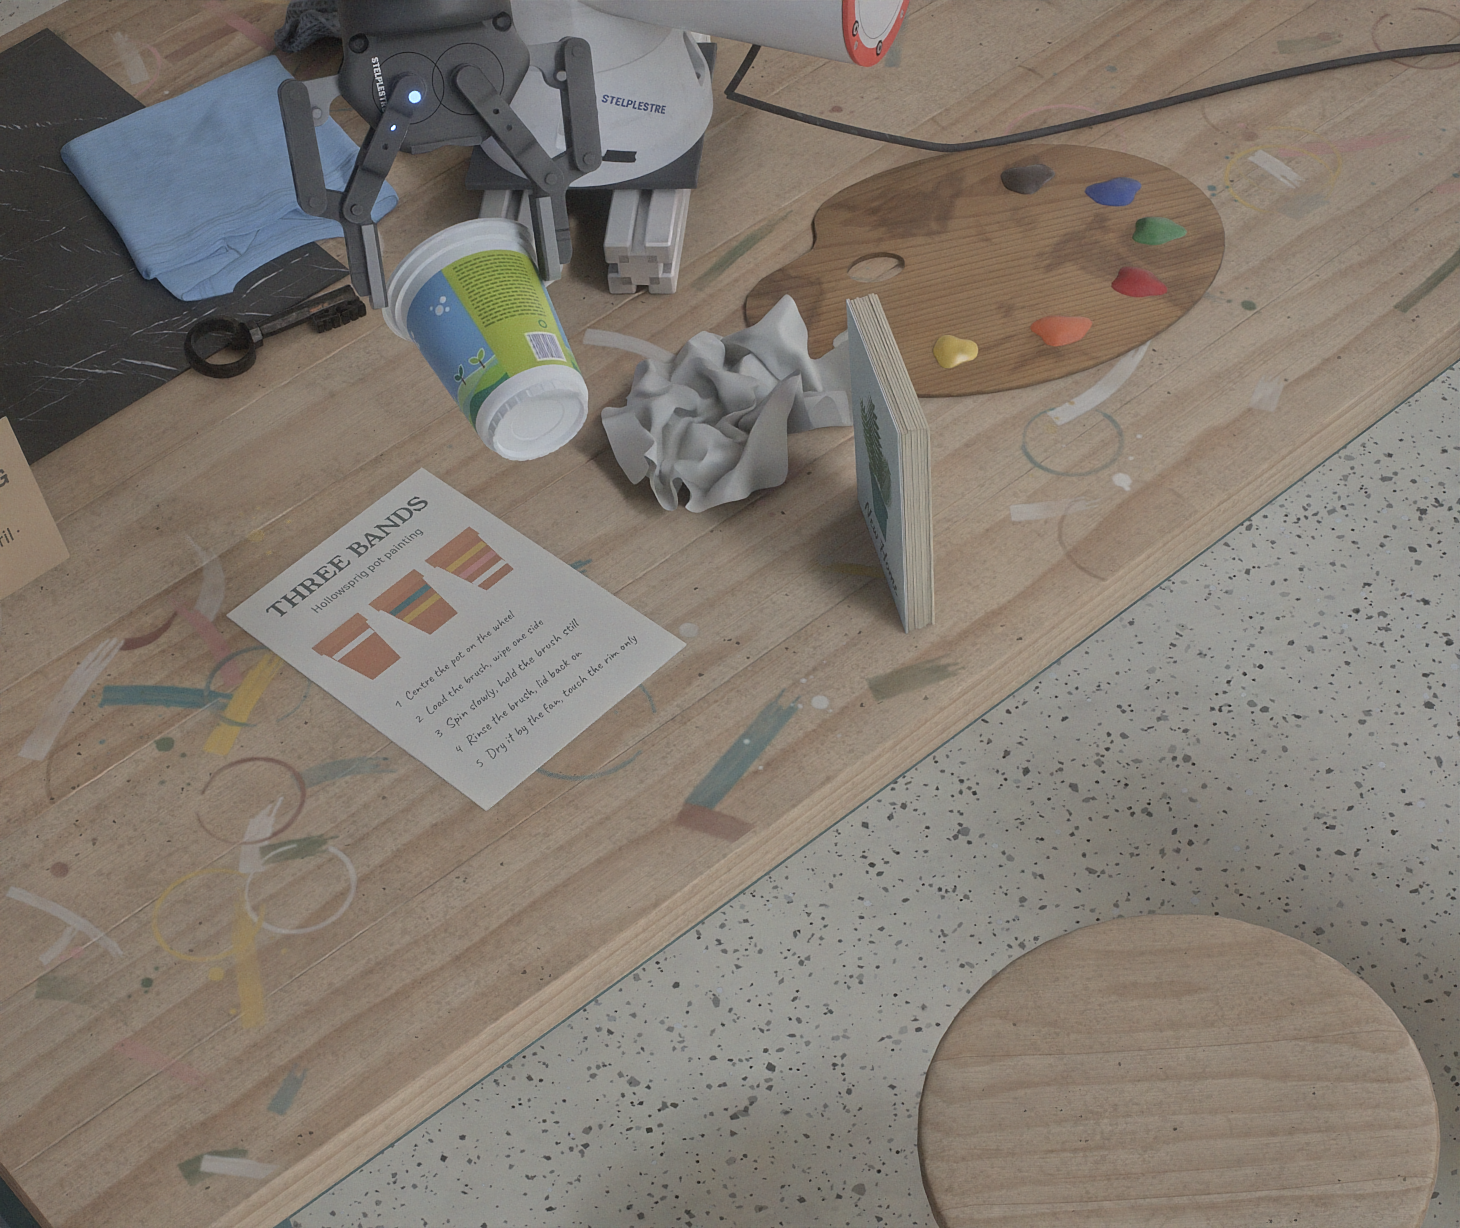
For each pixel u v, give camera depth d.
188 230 1.830
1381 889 2.364
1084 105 1.865
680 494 1.655
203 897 1.486
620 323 1.755
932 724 1.544
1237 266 1.750
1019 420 1.674
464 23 1.246
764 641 1.575
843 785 1.517
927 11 1.944
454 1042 1.415
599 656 1.575
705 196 1.829
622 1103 2.284
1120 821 2.434
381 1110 1.396
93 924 1.479
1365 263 1.744
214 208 1.841
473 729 1.547
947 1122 1.714
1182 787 2.453
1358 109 1.845
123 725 1.569
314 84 1.264
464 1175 2.249
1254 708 2.505
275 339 1.770
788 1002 2.337
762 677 1.558
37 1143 1.391
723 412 1.682
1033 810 2.449
